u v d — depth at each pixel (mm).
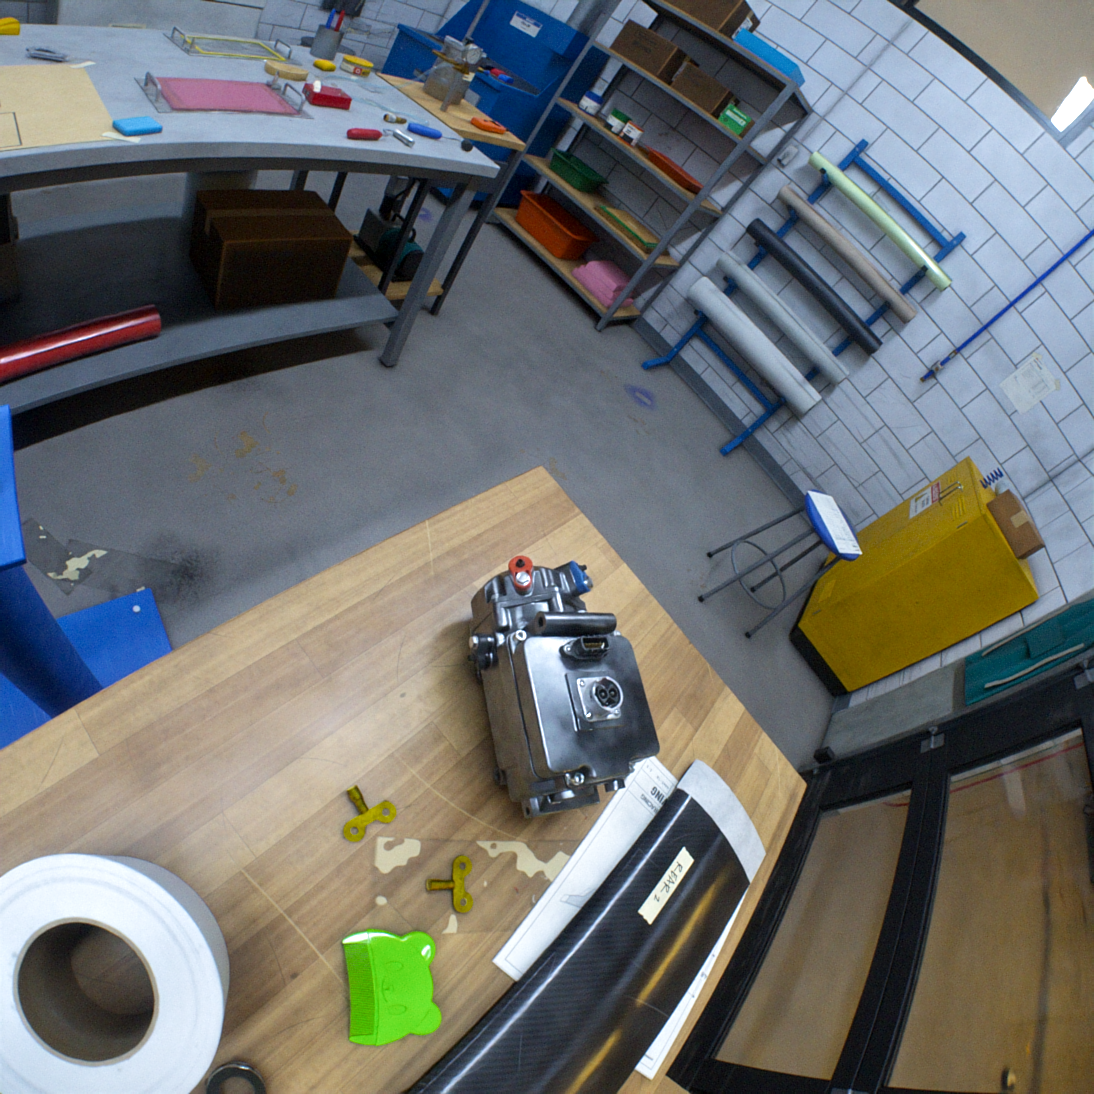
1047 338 1964
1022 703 1273
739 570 2502
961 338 2259
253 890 308
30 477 1033
